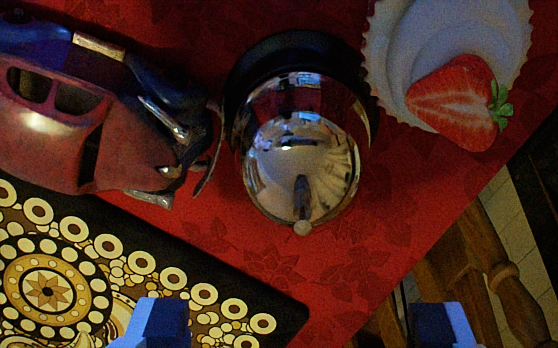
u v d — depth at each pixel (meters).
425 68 0.197
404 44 0.201
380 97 0.228
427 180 0.302
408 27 0.200
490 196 1.241
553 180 1.075
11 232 0.326
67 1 0.258
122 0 0.257
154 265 0.336
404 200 0.310
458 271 1.191
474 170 0.298
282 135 0.239
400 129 0.287
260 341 0.368
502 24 0.197
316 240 0.327
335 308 0.356
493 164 0.296
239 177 0.306
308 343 0.374
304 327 0.366
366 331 1.602
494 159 0.294
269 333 0.363
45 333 0.371
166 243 0.326
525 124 0.283
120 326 0.365
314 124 0.239
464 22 0.195
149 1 0.256
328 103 0.245
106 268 0.339
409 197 0.309
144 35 0.265
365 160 0.269
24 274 0.344
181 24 0.262
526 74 0.269
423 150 0.293
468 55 0.186
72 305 0.356
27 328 0.369
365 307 0.354
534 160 1.115
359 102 0.256
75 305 0.356
